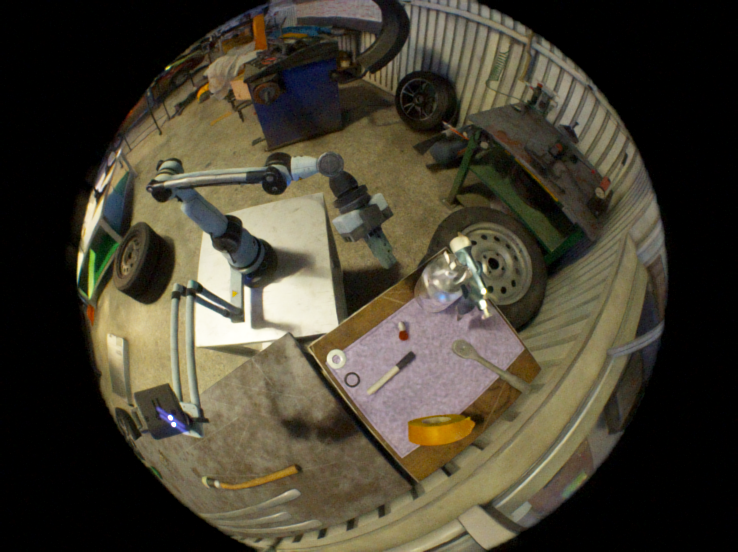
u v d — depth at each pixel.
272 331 0.725
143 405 0.167
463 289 0.454
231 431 0.509
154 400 0.184
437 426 0.423
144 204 1.880
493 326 0.612
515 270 1.034
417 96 1.822
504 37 0.852
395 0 0.669
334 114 1.897
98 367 1.169
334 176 0.424
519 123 1.101
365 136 2.059
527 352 0.589
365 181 1.865
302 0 1.455
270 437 0.513
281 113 1.684
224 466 0.465
